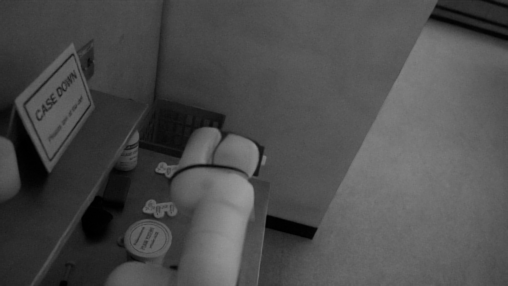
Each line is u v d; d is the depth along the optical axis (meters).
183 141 2.143
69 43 0.963
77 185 0.667
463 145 3.893
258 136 2.061
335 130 1.980
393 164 3.347
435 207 3.035
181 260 0.485
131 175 1.322
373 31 1.659
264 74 1.841
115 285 0.517
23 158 0.684
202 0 1.668
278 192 2.286
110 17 1.171
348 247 2.510
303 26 1.682
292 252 2.372
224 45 1.778
